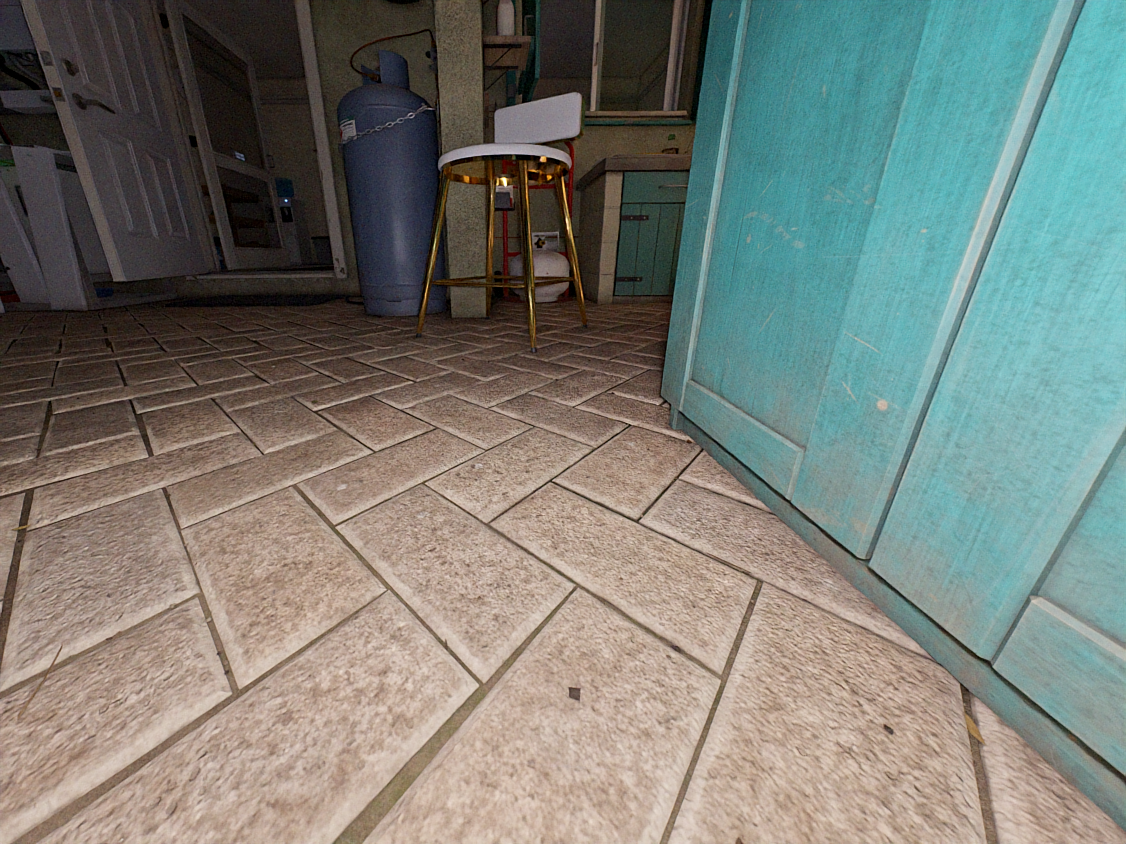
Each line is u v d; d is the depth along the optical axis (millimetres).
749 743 199
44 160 1645
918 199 212
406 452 495
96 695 224
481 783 185
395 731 205
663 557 321
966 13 189
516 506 391
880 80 238
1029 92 168
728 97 377
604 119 2154
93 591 294
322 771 189
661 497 404
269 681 230
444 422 584
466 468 458
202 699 222
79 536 352
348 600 284
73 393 727
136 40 1888
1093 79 150
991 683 210
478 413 616
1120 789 167
